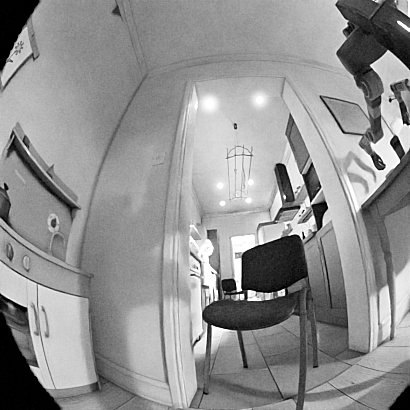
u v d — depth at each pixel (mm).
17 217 190
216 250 4471
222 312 622
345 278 706
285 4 1029
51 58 272
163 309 552
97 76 796
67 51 390
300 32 1291
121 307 558
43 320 131
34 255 190
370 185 766
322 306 1197
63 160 577
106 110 996
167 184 856
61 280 299
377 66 1266
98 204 829
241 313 568
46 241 382
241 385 531
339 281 984
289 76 1358
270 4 1061
